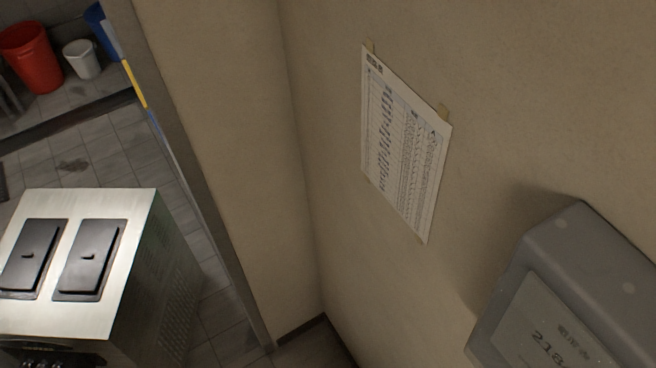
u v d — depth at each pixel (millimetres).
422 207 789
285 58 1074
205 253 2490
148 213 1769
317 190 1337
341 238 1339
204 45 952
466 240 714
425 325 1044
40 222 1761
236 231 1417
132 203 1798
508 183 565
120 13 818
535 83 461
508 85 494
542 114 470
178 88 987
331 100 940
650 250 424
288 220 1522
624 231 443
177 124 1036
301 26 910
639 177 402
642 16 338
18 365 1772
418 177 753
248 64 1036
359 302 1490
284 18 970
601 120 412
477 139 580
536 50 442
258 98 1115
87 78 3417
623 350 390
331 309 1982
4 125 3188
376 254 1124
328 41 832
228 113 1098
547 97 455
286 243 1610
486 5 472
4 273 1617
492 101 526
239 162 1225
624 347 388
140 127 3098
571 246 438
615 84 384
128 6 817
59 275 1619
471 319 823
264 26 994
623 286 410
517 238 599
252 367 2118
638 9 338
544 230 450
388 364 1516
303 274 1826
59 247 1694
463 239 721
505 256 641
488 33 486
